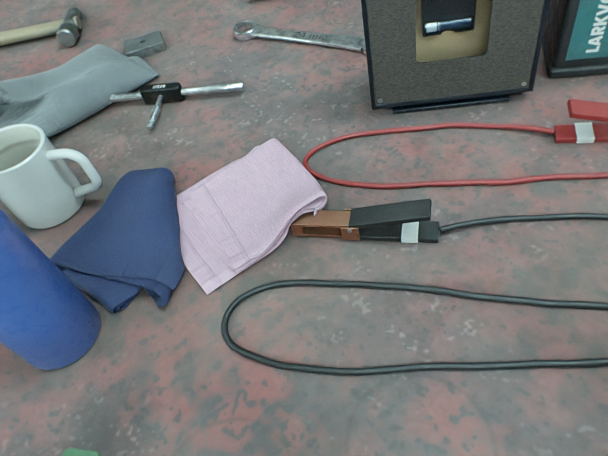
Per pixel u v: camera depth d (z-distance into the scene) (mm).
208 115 738
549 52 671
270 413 459
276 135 687
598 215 520
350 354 479
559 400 426
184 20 914
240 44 838
